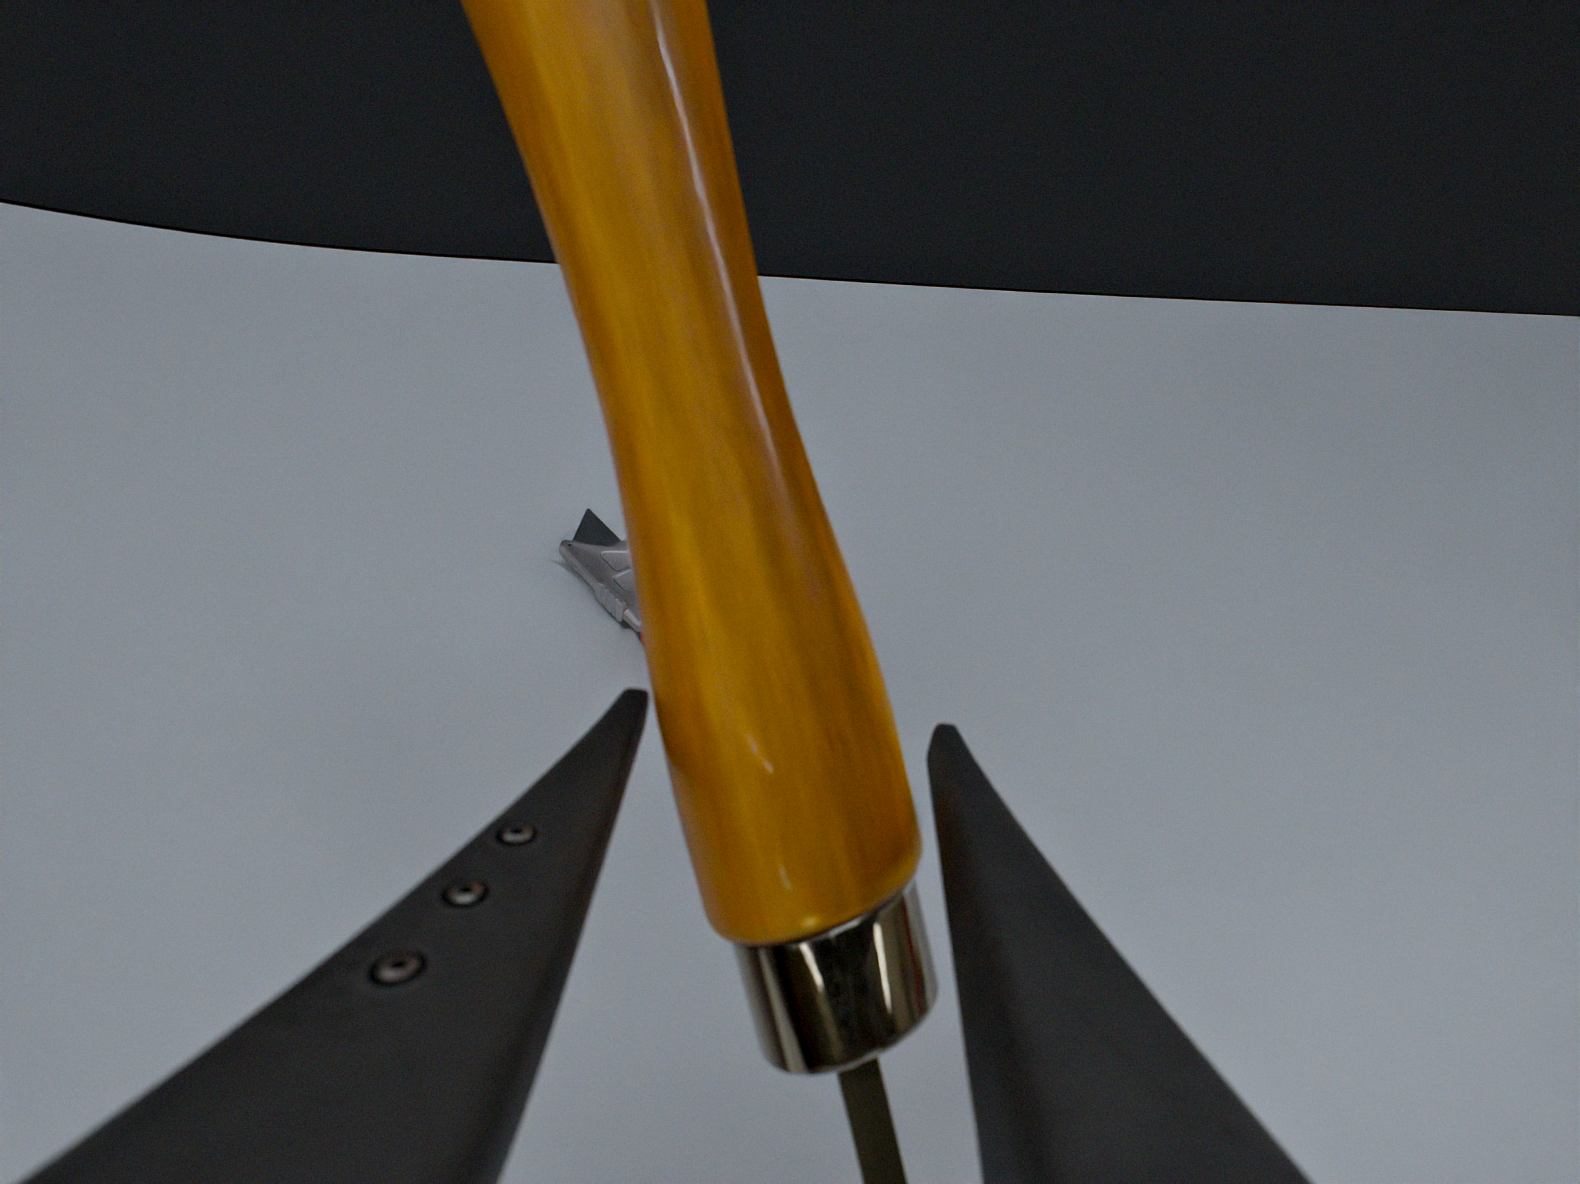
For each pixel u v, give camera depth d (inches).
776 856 5.17
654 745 15.55
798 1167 12.56
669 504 5.17
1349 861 18.77
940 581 19.89
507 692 15.32
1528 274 38.72
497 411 18.92
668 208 5.14
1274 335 32.08
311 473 16.72
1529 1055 17.35
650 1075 12.67
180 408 16.79
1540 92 31.11
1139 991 4.36
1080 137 25.38
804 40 20.79
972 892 4.85
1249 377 29.73
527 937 3.83
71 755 13.21
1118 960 4.52
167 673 14.04
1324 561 24.83
